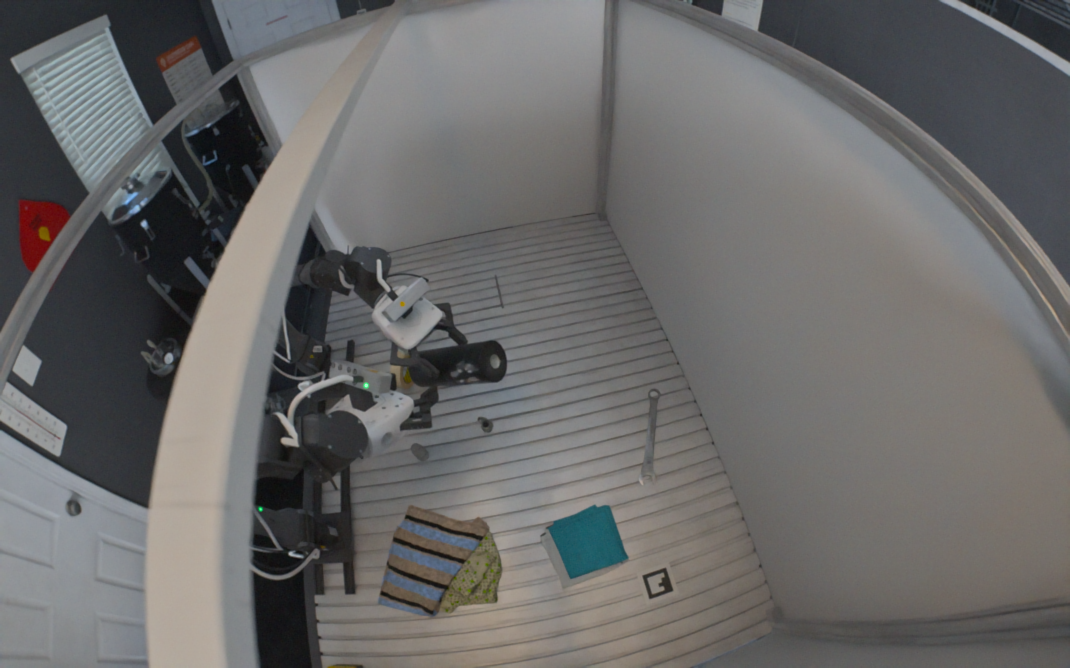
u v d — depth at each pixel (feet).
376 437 1.494
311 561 2.440
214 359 0.352
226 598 0.216
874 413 1.333
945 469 0.931
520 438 3.146
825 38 2.391
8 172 1.585
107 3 2.487
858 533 1.413
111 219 3.405
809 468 1.821
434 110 3.361
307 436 1.149
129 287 4.264
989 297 0.727
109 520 2.831
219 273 0.440
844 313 1.462
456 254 4.508
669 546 2.579
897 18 1.592
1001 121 1.142
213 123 5.033
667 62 2.379
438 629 2.247
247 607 0.235
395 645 2.156
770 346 2.083
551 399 3.348
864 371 1.380
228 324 0.382
